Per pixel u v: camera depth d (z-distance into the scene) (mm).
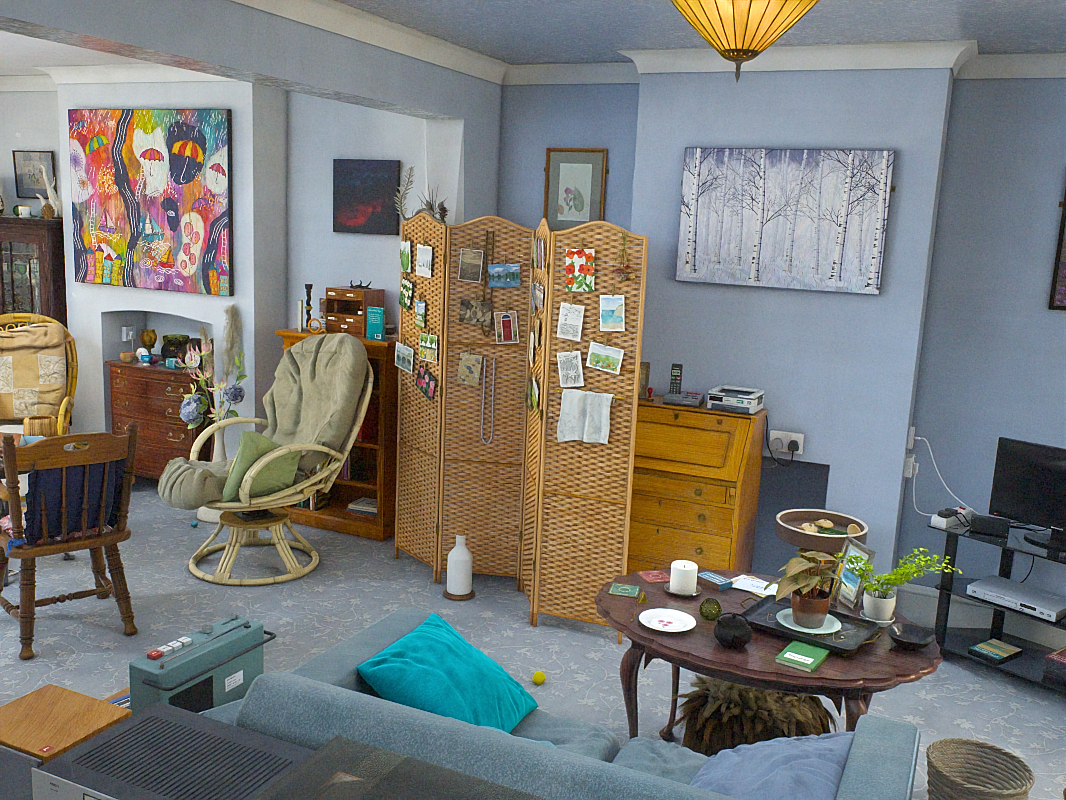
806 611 2911
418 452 4986
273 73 3567
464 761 1912
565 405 4206
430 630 2726
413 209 5501
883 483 4360
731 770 2267
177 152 5704
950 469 4537
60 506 3935
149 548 5238
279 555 5223
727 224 4437
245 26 3410
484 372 4701
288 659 4031
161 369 5957
